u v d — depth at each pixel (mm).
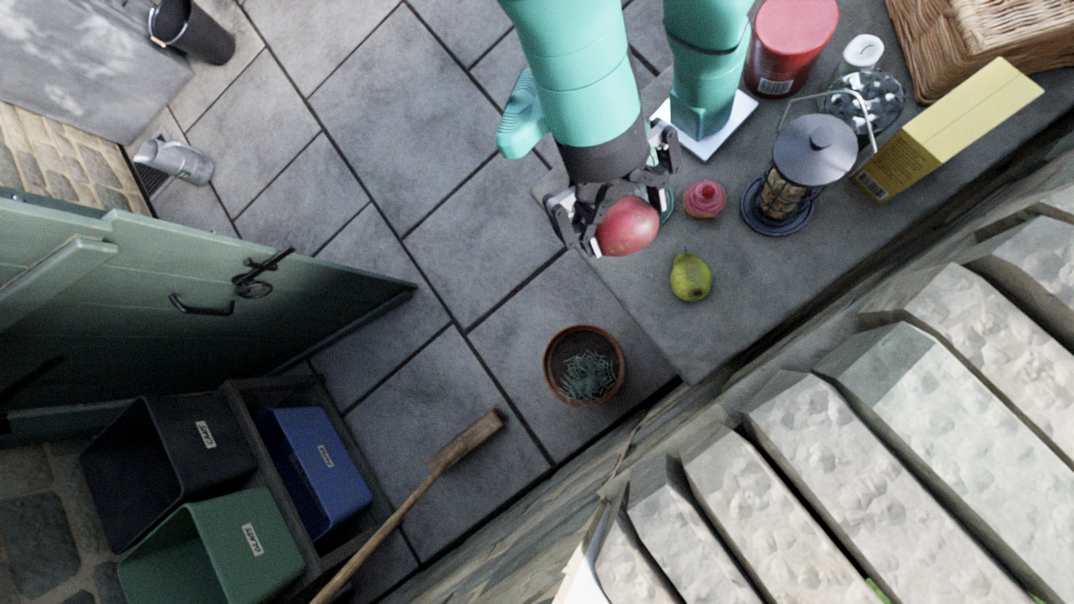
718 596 405
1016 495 352
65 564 1192
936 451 371
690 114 676
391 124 1917
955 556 359
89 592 1202
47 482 1277
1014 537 347
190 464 1218
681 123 727
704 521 451
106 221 787
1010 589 347
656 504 447
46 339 1034
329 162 1994
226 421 1401
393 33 1974
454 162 1802
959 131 506
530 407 1591
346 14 2069
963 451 365
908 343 385
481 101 1799
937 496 381
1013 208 464
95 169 2202
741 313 707
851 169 685
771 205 623
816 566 396
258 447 1401
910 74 677
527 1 254
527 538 679
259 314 1377
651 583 423
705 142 739
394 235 1853
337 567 1685
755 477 418
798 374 460
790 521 405
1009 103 496
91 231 770
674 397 1080
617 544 444
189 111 2308
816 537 396
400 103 1916
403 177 1866
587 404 1345
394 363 1774
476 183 1761
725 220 731
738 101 731
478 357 1678
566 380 1371
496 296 1679
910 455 381
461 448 1489
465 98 1823
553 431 1557
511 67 1777
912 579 370
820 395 411
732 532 423
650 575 429
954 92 512
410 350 1760
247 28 2253
